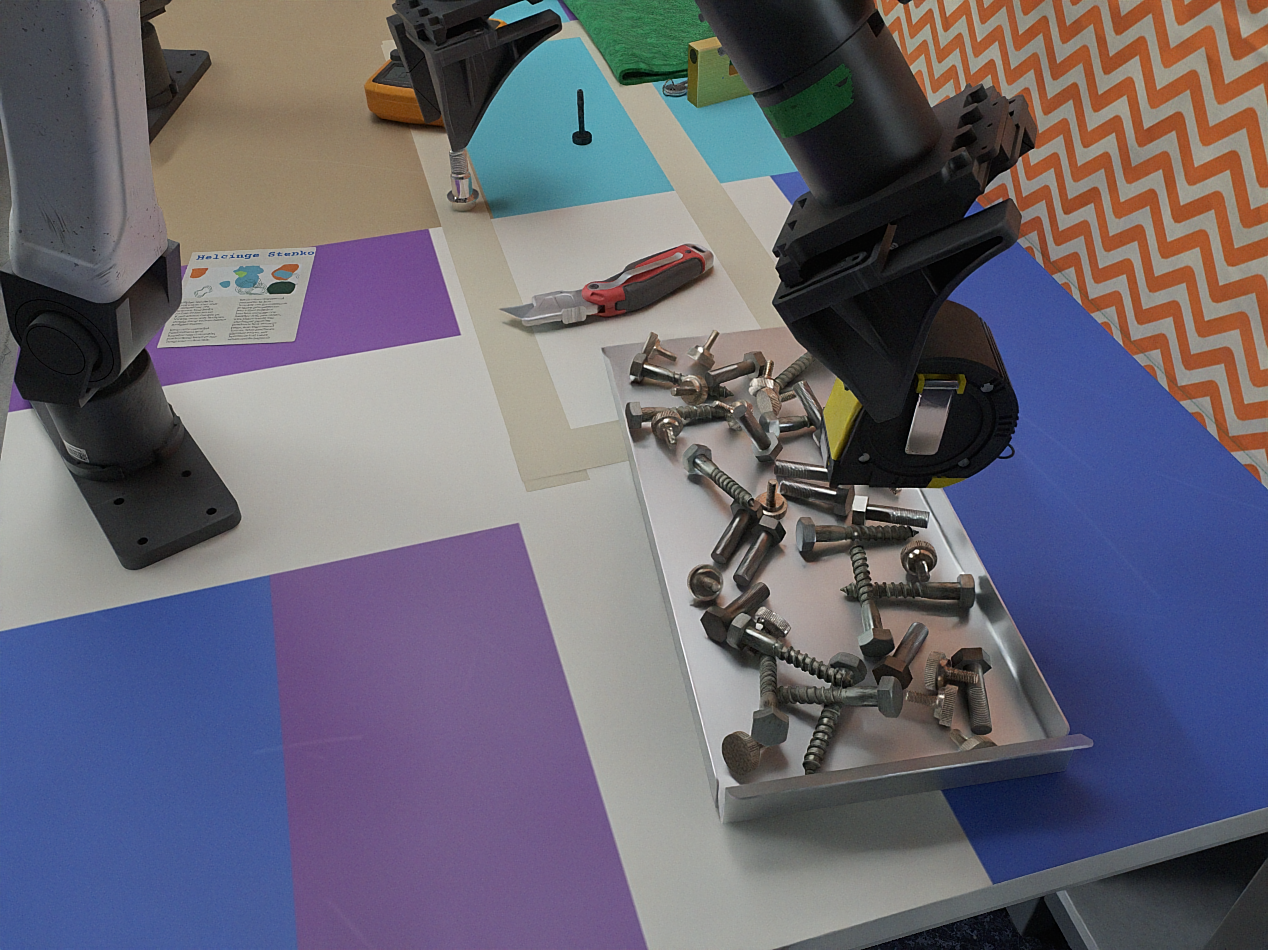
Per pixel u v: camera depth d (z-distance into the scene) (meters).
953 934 1.319
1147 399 0.757
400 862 0.524
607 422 0.745
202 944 0.498
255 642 0.617
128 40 0.531
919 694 0.573
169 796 0.550
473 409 0.756
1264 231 0.659
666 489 0.698
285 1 1.259
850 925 0.501
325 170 0.990
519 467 0.715
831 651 0.607
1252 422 0.696
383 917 0.505
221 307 0.842
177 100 1.073
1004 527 0.674
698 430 0.737
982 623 0.620
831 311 0.494
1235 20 0.650
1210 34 0.669
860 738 0.568
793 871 0.519
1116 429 0.736
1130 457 0.717
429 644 0.615
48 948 0.498
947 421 0.539
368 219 0.931
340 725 0.578
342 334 0.818
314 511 0.688
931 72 0.973
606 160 0.999
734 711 0.580
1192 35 0.683
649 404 0.757
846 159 0.453
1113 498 0.691
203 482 0.693
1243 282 0.681
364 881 0.518
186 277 0.870
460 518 0.683
